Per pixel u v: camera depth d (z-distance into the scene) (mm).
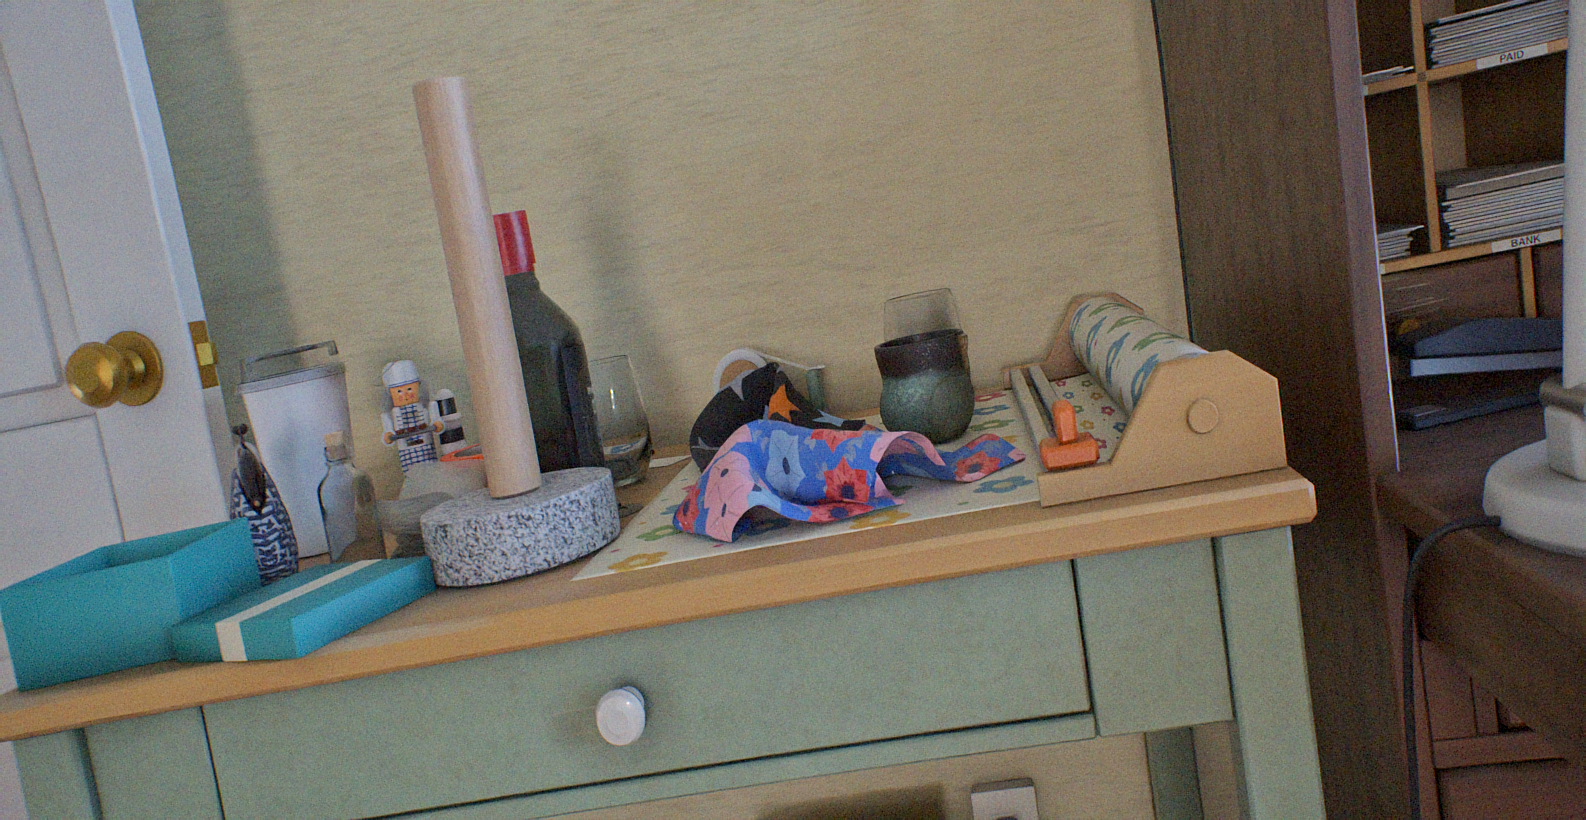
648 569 767
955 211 1237
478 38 1276
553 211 1290
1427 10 1119
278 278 1338
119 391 1090
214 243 1342
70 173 1121
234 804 794
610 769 758
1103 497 710
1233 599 689
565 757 761
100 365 1080
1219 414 694
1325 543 844
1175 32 1109
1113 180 1214
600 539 845
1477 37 921
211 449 1139
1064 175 1219
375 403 1344
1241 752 705
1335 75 701
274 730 783
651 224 1279
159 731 794
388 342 1332
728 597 714
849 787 1333
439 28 1280
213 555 846
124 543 902
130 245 1121
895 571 699
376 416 1345
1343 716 864
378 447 1350
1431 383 930
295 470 1046
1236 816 1283
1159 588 701
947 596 717
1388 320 937
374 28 1288
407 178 1305
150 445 1146
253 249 1337
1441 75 911
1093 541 682
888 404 973
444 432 1180
